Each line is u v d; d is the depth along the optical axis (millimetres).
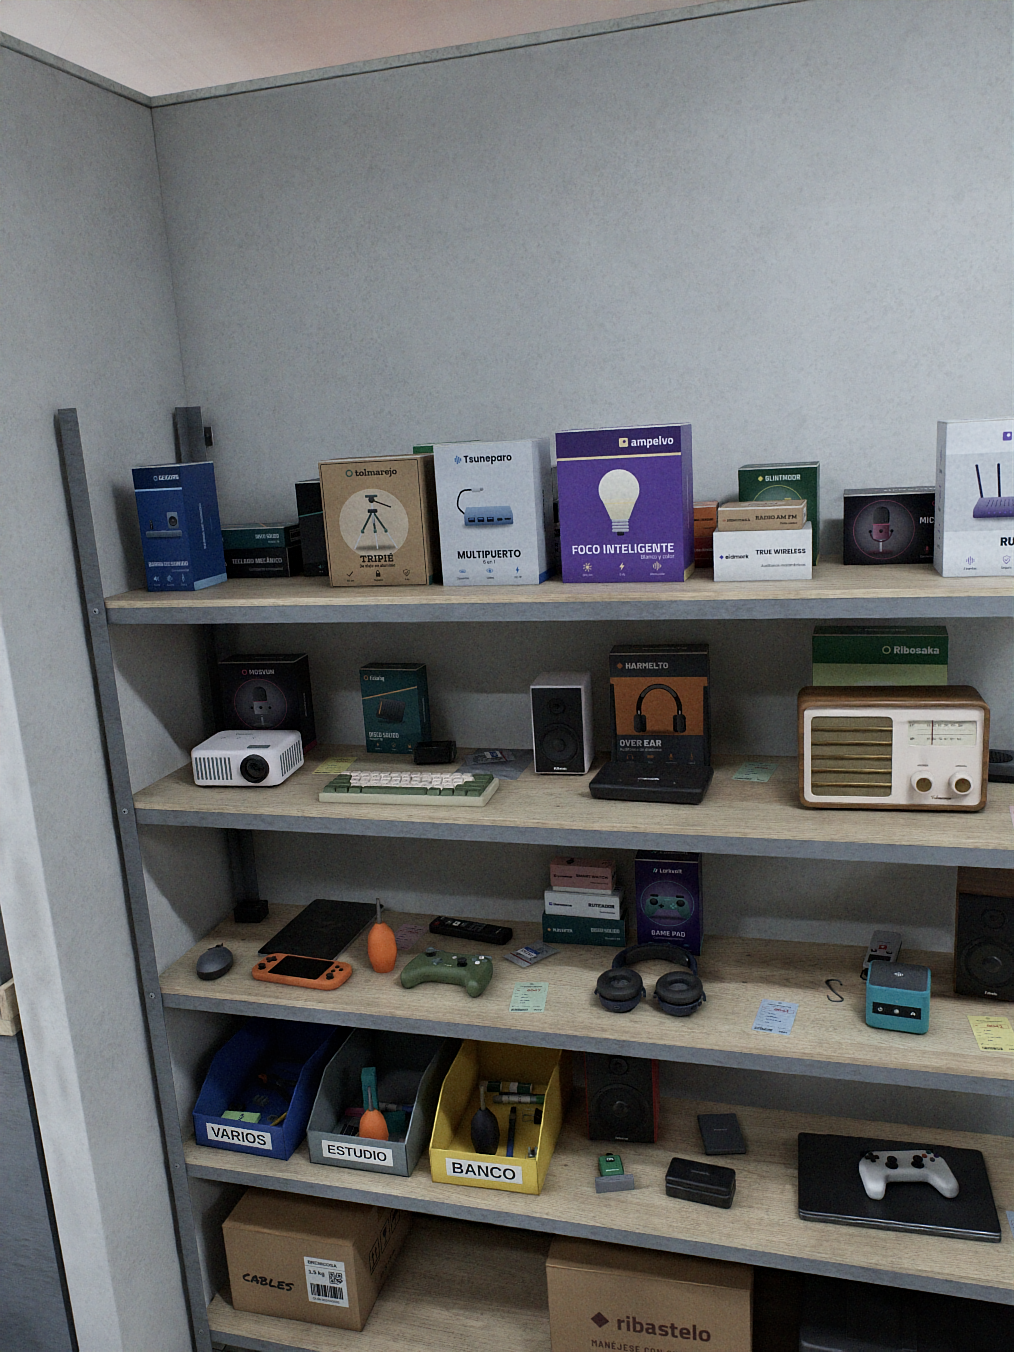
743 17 1763
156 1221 2113
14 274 1734
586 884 2062
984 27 1674
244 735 2064
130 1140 2033
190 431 2163
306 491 1978
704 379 1908
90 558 1851
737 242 1842
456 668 2166
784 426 1889
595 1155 2042
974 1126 2083
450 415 2051
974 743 1630
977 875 1835
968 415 1804
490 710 2166
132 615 1860
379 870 2323
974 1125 2083
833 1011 1806
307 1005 1945
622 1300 1954
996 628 1868
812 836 1617
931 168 1738
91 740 1920
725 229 1843
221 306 2129
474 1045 2255
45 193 1802
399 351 2050
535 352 1979
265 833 2382
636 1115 2042
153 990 2030
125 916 2015
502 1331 2133
